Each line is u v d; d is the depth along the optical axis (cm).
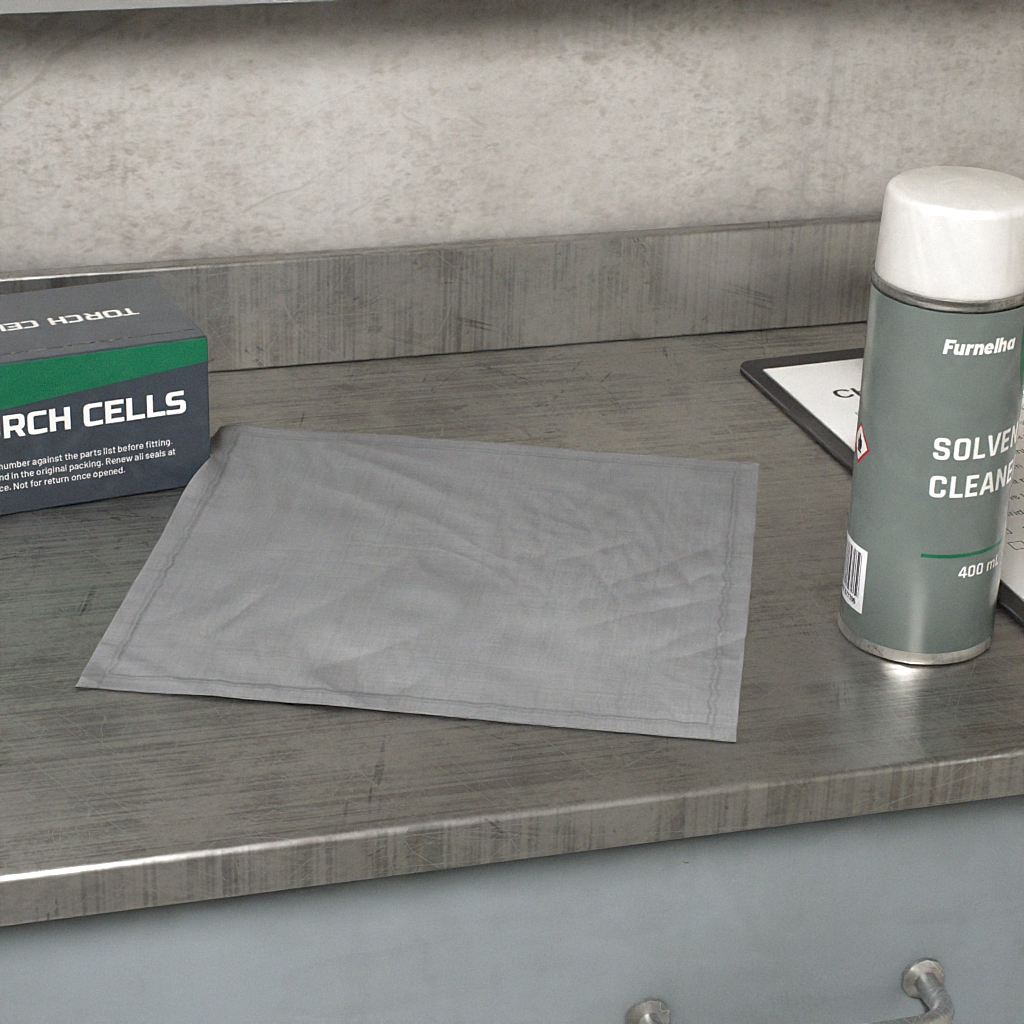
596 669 104.7
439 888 96.8
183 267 129.5
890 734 100.8
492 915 98.0
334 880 93.9
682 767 98.1
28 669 103.6
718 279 137.9
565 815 95.4
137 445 117.7
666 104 134.5
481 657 105.2
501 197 134.2
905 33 136.4
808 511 119.2
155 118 127.4
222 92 127.7
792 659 106.1
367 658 104.8
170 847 92.1
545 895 98.3
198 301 130.5
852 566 106.4
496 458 123.3
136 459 117.9
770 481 122.1
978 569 104.5
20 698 101.4
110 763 97.2
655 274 136.8
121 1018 95.4
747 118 136.1
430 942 97.8
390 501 118.6
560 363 134.9
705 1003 102.7
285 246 132.2
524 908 98.3
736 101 135.5
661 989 101.8
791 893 101.5
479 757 98.3
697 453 124.9
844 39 135.6
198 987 95.8
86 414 115.9
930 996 103.5
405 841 94.0
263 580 111.0
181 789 95.6
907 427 101.7
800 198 139.0
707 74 134.4
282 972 96.5
